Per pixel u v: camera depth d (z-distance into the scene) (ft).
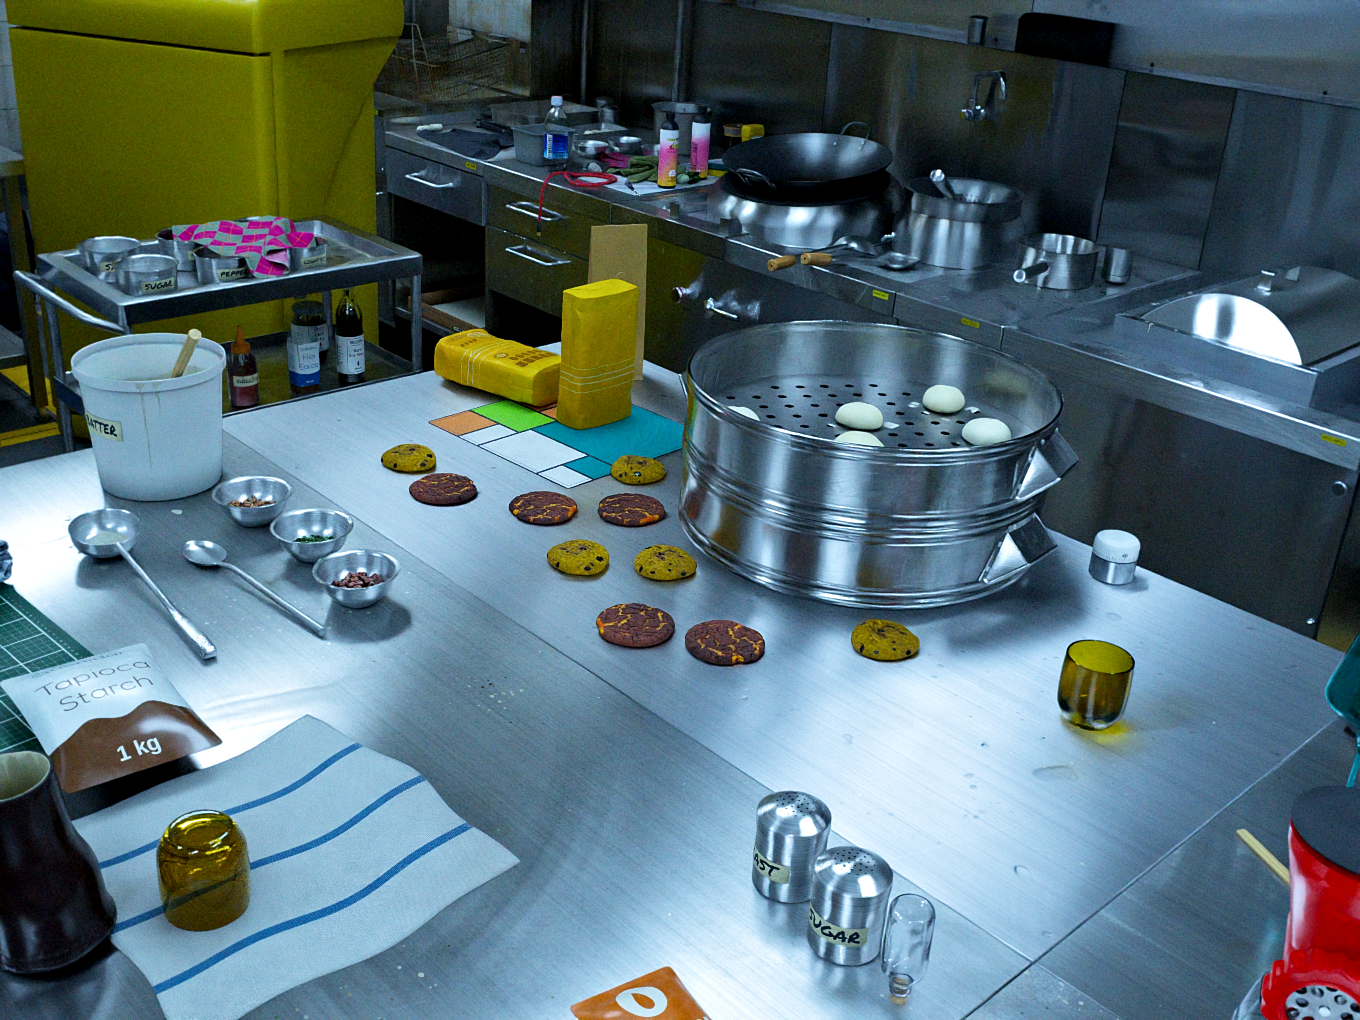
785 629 5.877
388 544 6.374
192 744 4.698
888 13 13.802
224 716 5.074
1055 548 6.222
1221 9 11.402
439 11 18.544
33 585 5.852
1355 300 9.929
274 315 12.367
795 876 4.290
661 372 8.669
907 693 5.478
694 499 6.414
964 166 13.149
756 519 6.058
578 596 6.034
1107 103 11.935
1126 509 9.673
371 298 13.960
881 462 5.730
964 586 6.068
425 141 14.780
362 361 11.087
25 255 13.439
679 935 4.184
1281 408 8.722
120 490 6.623
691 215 12.400
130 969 3.930
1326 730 5.401
